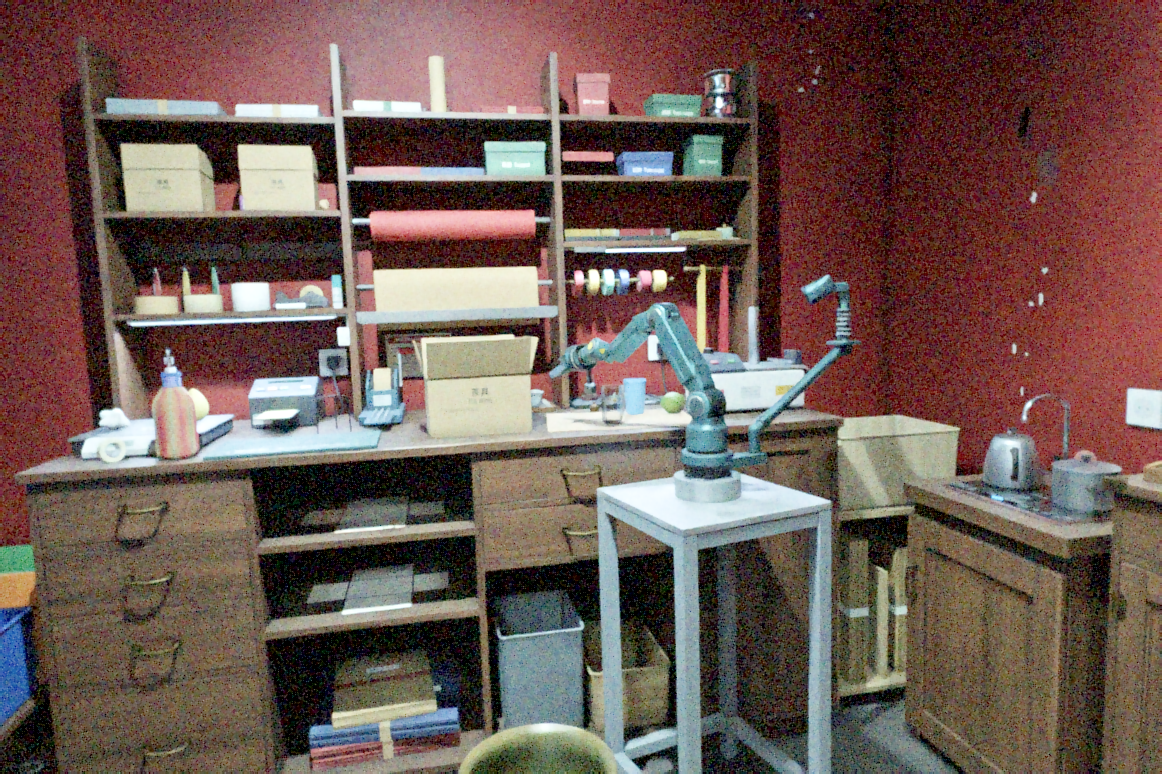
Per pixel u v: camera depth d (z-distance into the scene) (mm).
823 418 1940
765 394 2087
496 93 2356
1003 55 2111
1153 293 1711
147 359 2228
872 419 2432
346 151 2145
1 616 1697
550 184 2287
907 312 2600
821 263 2640
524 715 1890
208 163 2136
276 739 1772
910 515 1953
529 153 2227
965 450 2351
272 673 1768
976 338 2277
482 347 1798
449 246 2374
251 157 2068
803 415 2003
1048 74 1963
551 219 2308
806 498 1573
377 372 2241
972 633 1757
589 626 2230
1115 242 1799
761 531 1470
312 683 2255
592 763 682
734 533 1442
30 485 1579
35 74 2096
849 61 2586
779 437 1922
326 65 2247
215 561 1671
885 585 2176
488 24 2330
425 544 2326
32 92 2099
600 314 2496
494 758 681
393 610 1812
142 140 2167
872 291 2692
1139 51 1713
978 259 2250
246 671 1709
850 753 1957
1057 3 1924
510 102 2367
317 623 1750
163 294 2219
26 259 2137
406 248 2347
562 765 707
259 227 2254
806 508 1513
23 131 2104
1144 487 1340
